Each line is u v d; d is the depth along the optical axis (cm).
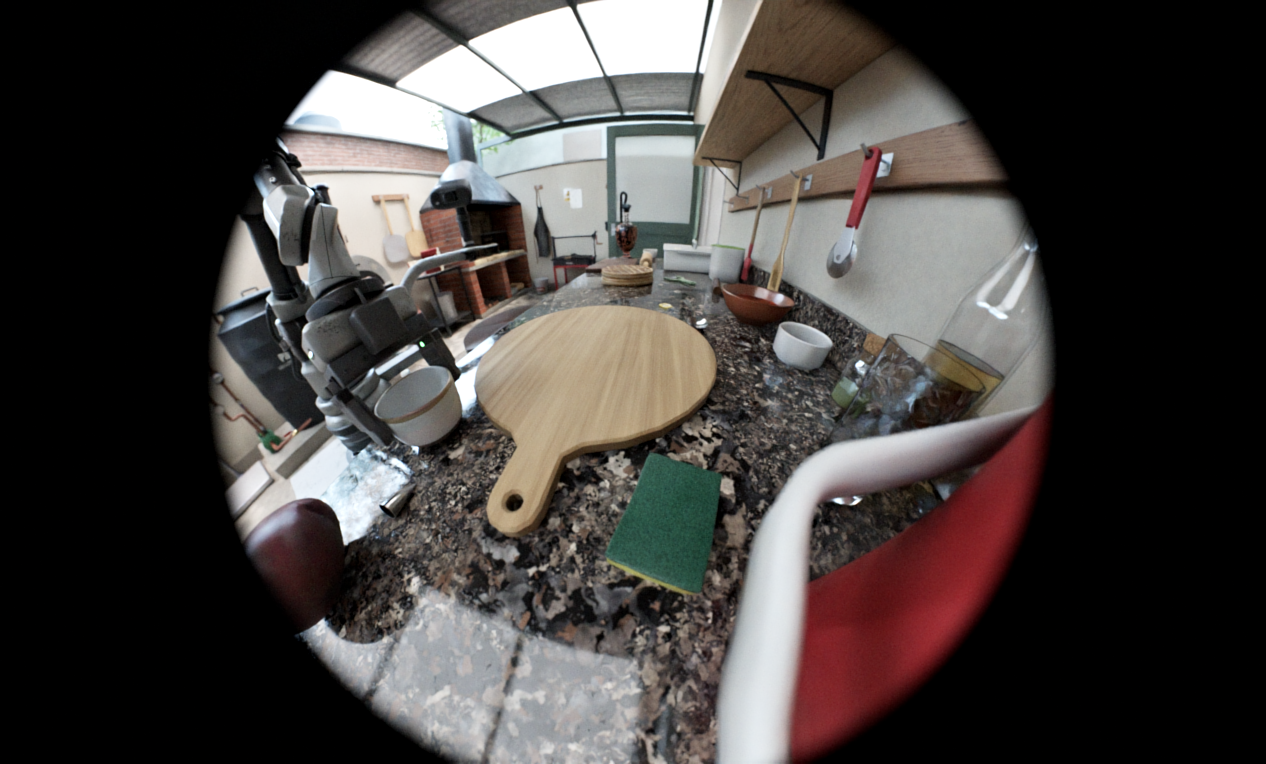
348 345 10.7
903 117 12.3
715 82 101.6
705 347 31.4
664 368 26.9
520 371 26.1
